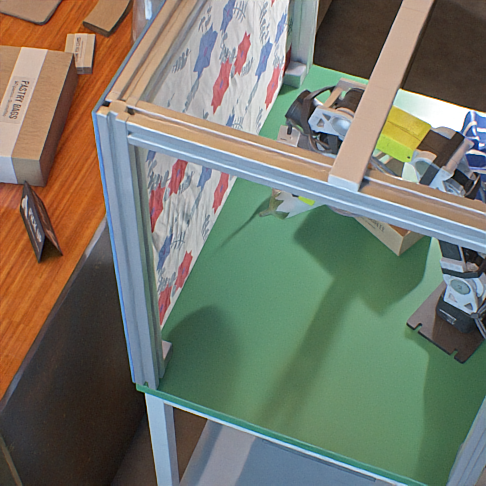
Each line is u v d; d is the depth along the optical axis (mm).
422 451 1779
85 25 2076
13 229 1798
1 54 1932
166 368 1865
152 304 1648
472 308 1850
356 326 1919
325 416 1815
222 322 1920
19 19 2092
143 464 2562
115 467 2521
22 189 1847
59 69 1911
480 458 1600
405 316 1932
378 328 1917
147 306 1612
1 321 1693
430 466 1764
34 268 1753
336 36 3416
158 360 1799
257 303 1945
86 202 1833
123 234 1469
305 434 1795
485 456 1589
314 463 2325
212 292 1957
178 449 2586
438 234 1208
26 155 1795
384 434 1797
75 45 2023
